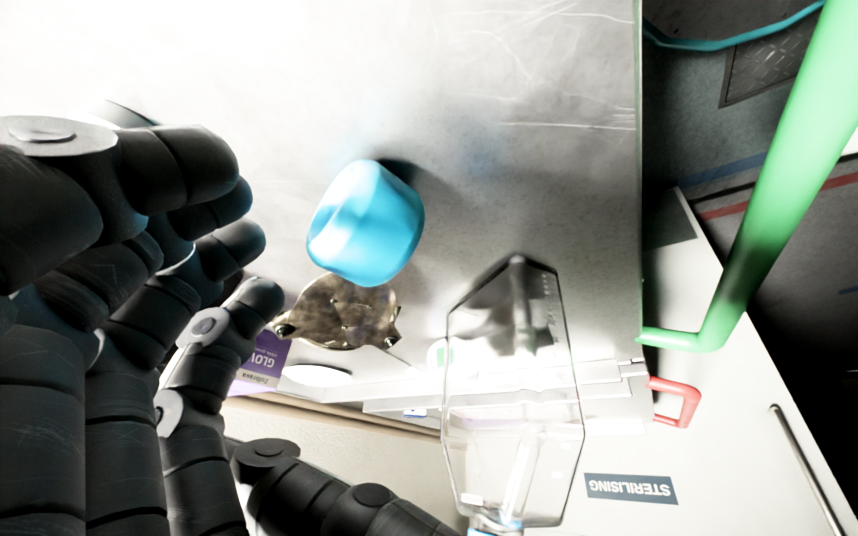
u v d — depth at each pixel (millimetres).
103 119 133
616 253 218
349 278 151
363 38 115
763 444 826
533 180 167
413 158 159
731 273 200
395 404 684
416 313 317
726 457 849
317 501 99
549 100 131
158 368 201
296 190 181
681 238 1188
